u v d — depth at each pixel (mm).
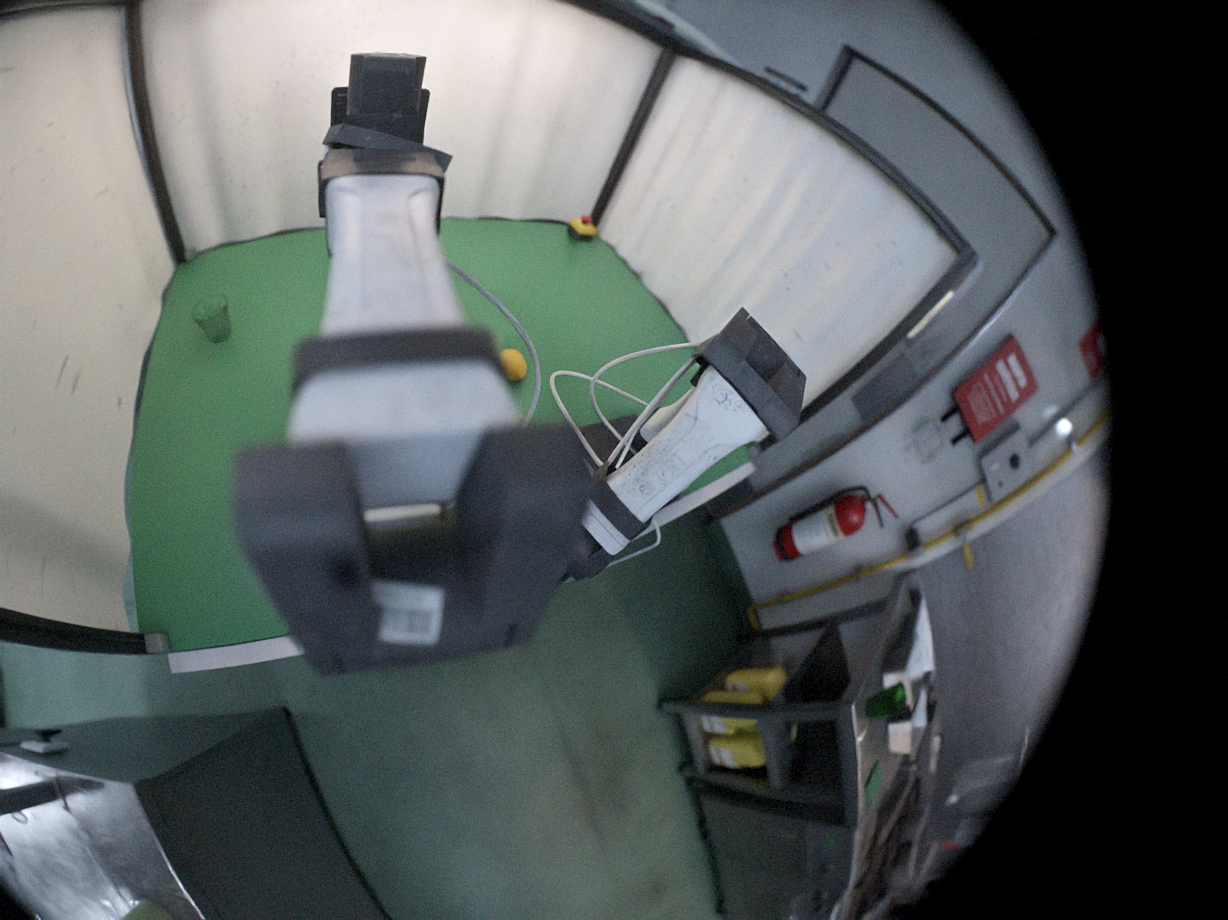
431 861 706
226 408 565
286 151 648
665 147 767
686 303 911
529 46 556
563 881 681
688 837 776
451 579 130
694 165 709
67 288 299
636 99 720
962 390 364
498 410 99
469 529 123
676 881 632
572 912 578
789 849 325
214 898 133
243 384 594
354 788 825
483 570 110
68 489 294
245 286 716
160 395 545
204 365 596
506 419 99
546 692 1113
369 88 164
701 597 1391
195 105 432
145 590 389
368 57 146
